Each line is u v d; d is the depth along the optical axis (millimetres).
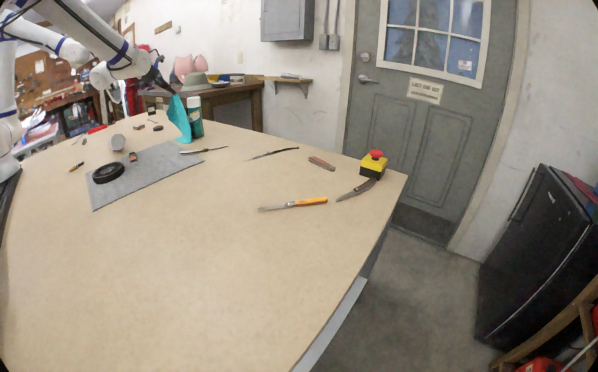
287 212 525
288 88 1613
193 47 2035
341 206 552
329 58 1331
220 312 299
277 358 244
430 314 960
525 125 799
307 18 1188
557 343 428
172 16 2036
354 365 771
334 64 1332
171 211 504
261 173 685
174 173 666
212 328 274
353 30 1145
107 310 257
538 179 714
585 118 524
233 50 1750
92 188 560
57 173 646
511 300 610
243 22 1561
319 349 662
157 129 1065
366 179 674
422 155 1253
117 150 848
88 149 875
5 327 122
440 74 991
